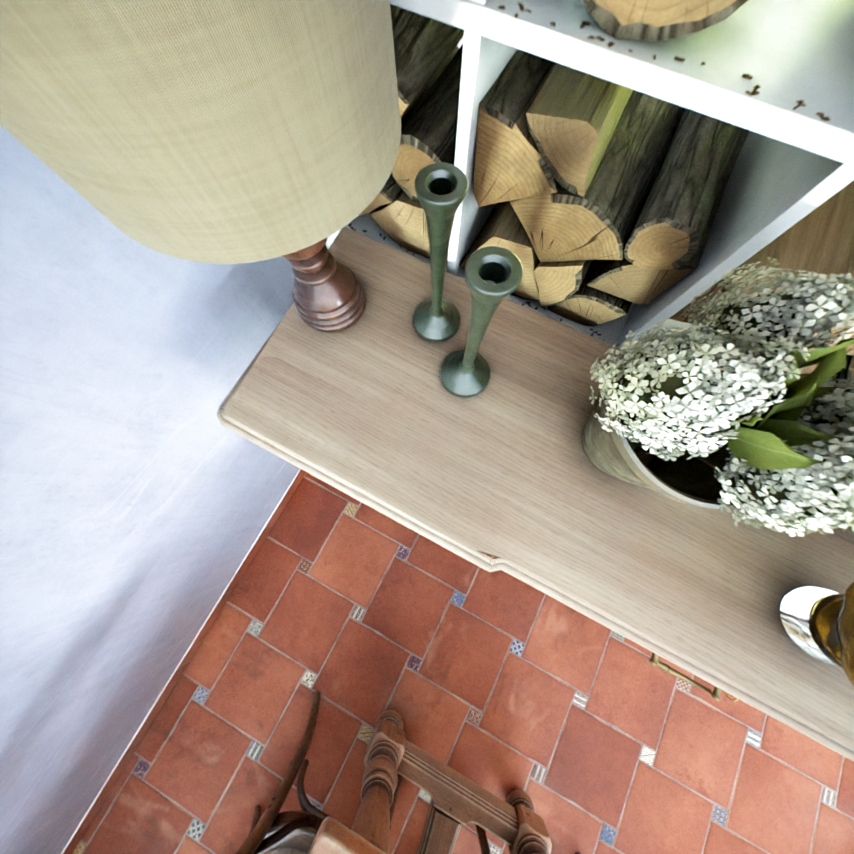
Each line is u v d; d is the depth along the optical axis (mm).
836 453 251
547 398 547
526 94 379
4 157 357
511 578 1444
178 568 994
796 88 261
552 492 509
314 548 1471
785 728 1312
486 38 314
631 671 1359
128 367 581
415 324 564
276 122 198
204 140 190
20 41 144
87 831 1226
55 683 766
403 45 400
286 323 579
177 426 740
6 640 611
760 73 265
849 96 259
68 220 425
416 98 540
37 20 138
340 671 1355
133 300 538
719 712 1325
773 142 400
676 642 459
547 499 507
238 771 1272
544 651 1375
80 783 1053
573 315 596
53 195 403
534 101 357
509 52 377
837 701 443
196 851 1213
